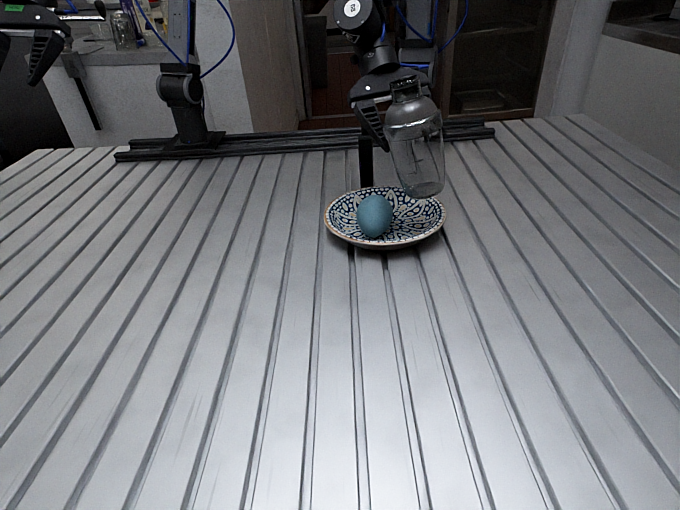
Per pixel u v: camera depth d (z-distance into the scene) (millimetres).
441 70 2975
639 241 674
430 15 961
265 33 2476
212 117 1857
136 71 1762
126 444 447
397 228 740
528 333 537
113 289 672
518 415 446
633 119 1478
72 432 465
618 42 1542
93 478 423
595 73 1671
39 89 3069
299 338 548
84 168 1070
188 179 998
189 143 1087
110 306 628
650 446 420
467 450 429
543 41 2892
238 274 670
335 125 3748
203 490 403
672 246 666
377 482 397
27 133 2886
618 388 464
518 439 423
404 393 485
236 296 626
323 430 441
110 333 582
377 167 971
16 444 461
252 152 1076
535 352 522
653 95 1389
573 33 1636
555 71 1718
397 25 6189
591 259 644
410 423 455
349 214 787
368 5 630
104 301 648
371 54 678
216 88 1761
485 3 3382
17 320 630
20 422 483
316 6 5201
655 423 432
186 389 496
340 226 747
